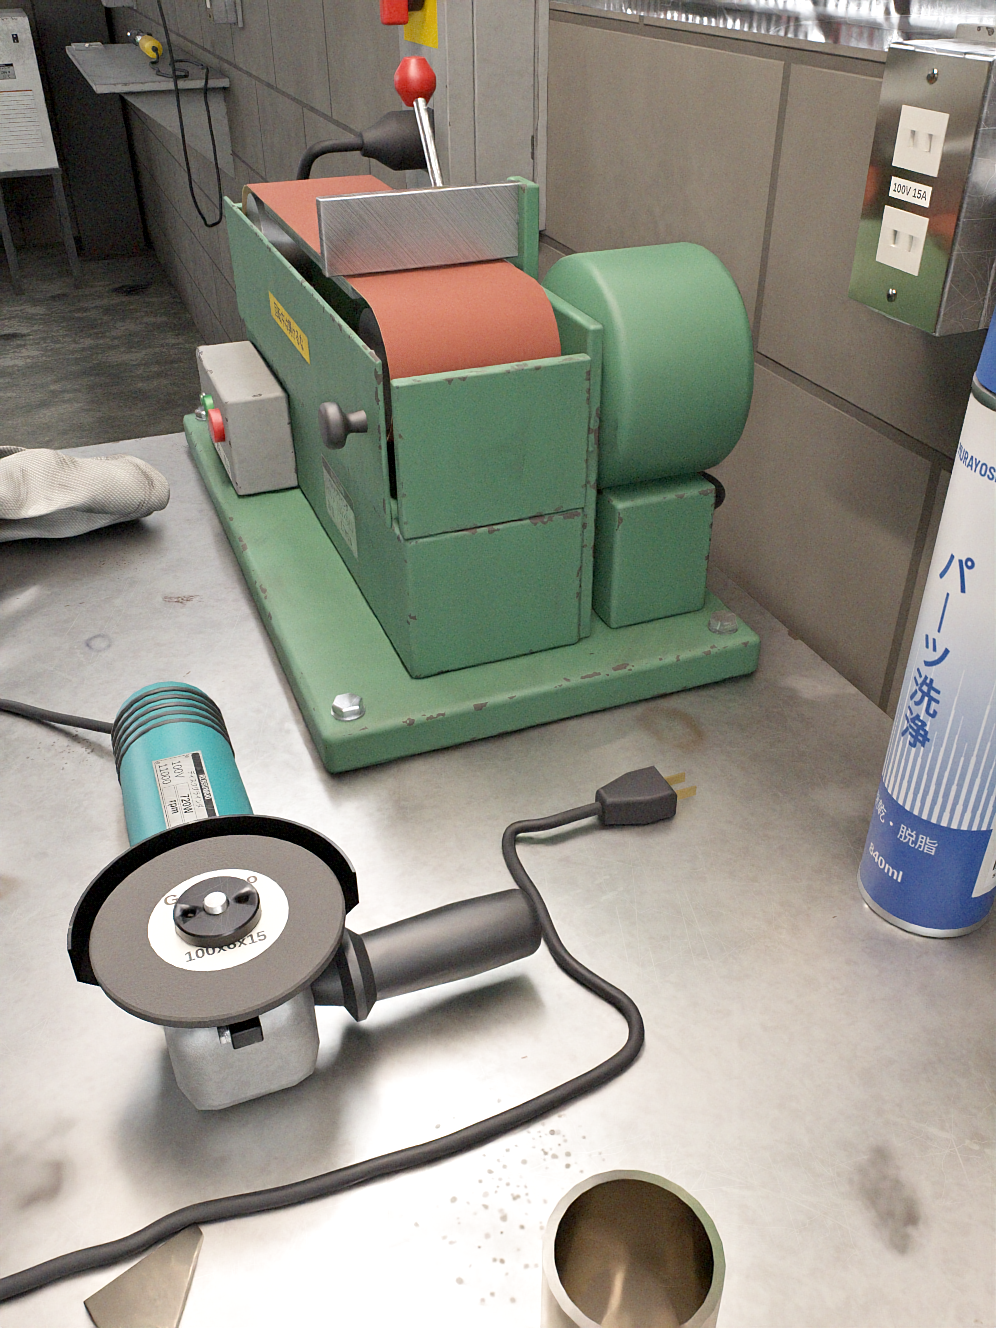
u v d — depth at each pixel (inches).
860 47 26.35
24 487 34.63
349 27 63.40
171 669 30.60
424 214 26.36
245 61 91.88
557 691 27.86
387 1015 20.96
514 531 26.64
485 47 40.58
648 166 36.38
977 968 21.80
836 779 26.55
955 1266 17.02
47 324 164.87
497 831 25.13
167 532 37.37
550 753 27.44
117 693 29.67
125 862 19.46
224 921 17.94
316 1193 17.89
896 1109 19.25
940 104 21.51
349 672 28.23
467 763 27.14
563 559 27.60
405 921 20.47
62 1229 17.59
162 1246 17.19
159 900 18.75
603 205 39.79
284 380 35.60
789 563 33.62
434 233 26.68
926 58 21.60
